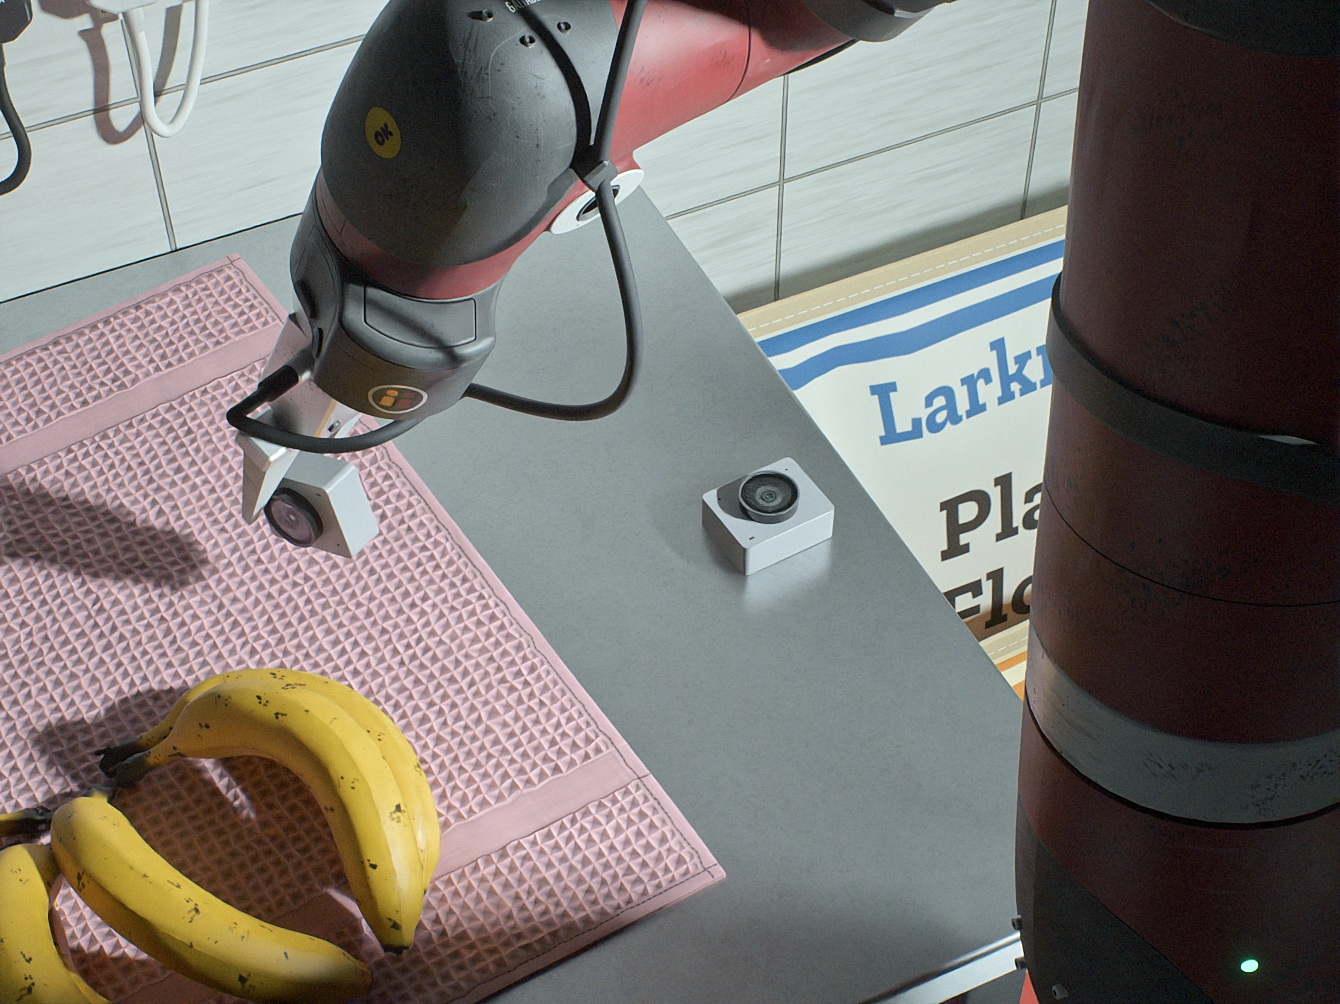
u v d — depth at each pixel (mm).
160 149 1238
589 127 775
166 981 951
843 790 1021
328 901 978
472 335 847
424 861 969
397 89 764
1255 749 585
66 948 939
